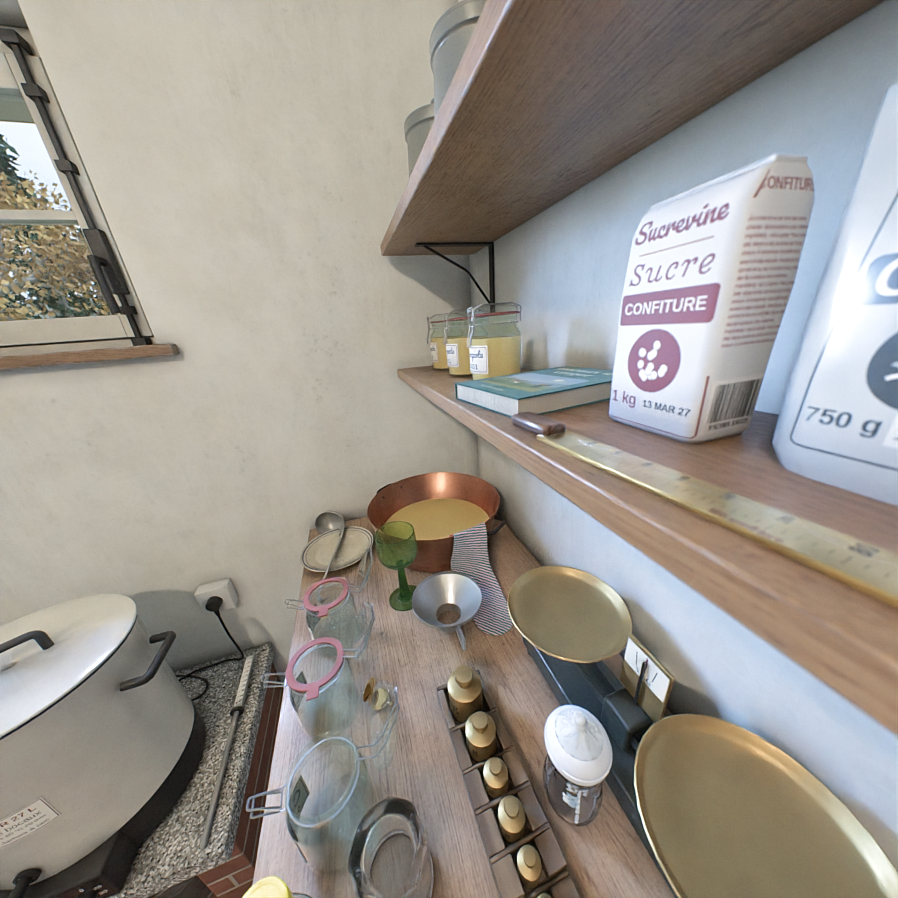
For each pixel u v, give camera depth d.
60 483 0.789
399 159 0.774
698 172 0.331
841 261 0.170
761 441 0.246
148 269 0.705
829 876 0.263
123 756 0.640
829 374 0.174
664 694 0.361
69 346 0.787
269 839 0.389
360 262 0.822
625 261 0.431
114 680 0.627
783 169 0.188
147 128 0.634
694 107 0.306
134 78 0.607
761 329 0.222
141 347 0.720
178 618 1.000
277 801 0.420
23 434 0.736
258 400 0.859
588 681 0.458
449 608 0.681
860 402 0.165
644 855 0.356
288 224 0.752
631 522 0.177
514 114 0.296
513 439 0.296
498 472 0.983
